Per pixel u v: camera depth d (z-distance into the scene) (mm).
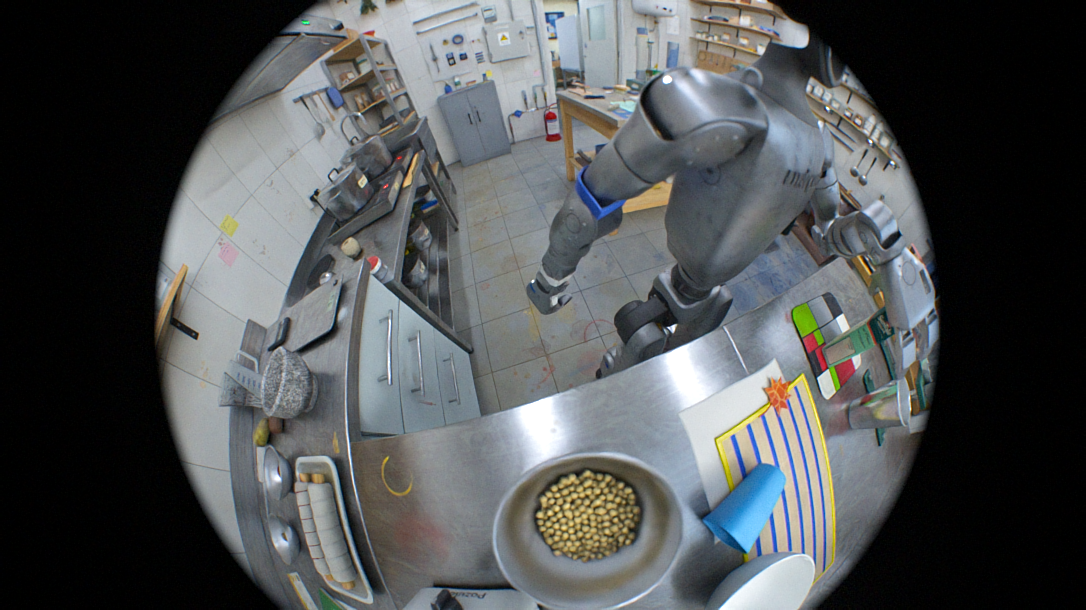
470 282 1459
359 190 684
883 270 72
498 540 144
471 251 1586
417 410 548
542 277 444
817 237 217
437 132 1977
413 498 228
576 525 186
